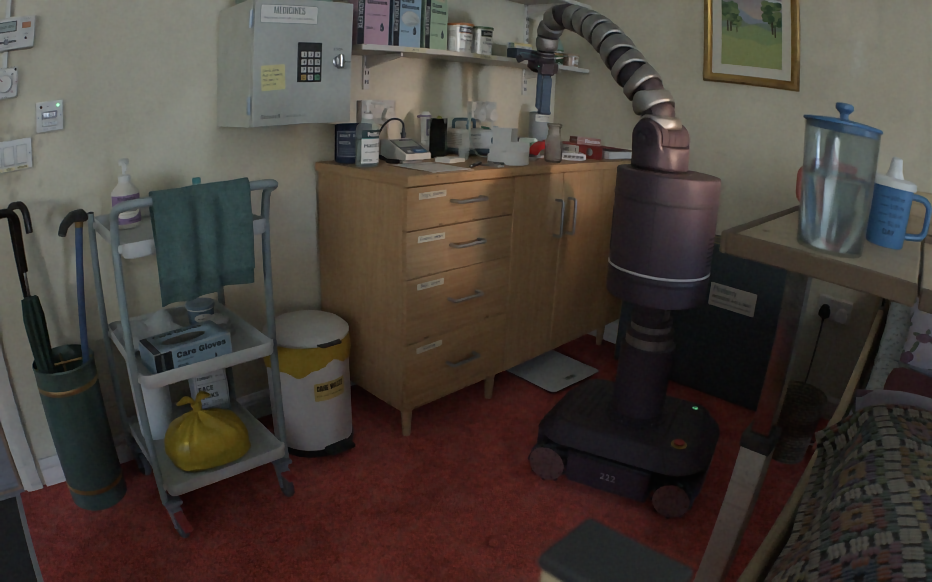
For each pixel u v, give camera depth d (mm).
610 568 216
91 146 1379
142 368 1313
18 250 1167
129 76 1399
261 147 1774
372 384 1942
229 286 1822
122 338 1427
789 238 650
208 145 1643
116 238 1116
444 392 1943
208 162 1659
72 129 1322
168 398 1567
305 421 1758
